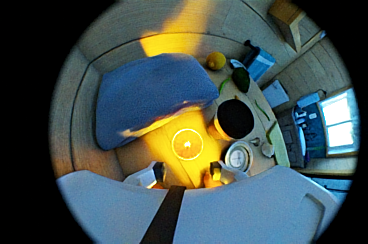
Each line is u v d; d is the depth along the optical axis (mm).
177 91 118
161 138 168
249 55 281
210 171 86
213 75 253
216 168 74
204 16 95
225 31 163
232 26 141
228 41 215
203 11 78
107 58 72
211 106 218
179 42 167
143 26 65
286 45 217
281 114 912
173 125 181
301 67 398
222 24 131
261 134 251
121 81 93
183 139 175
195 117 200
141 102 98
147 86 106
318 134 467
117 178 97
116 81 88
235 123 99
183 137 176
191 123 194
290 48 239
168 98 112
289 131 725
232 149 195
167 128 176
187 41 174
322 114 380
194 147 177
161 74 123
